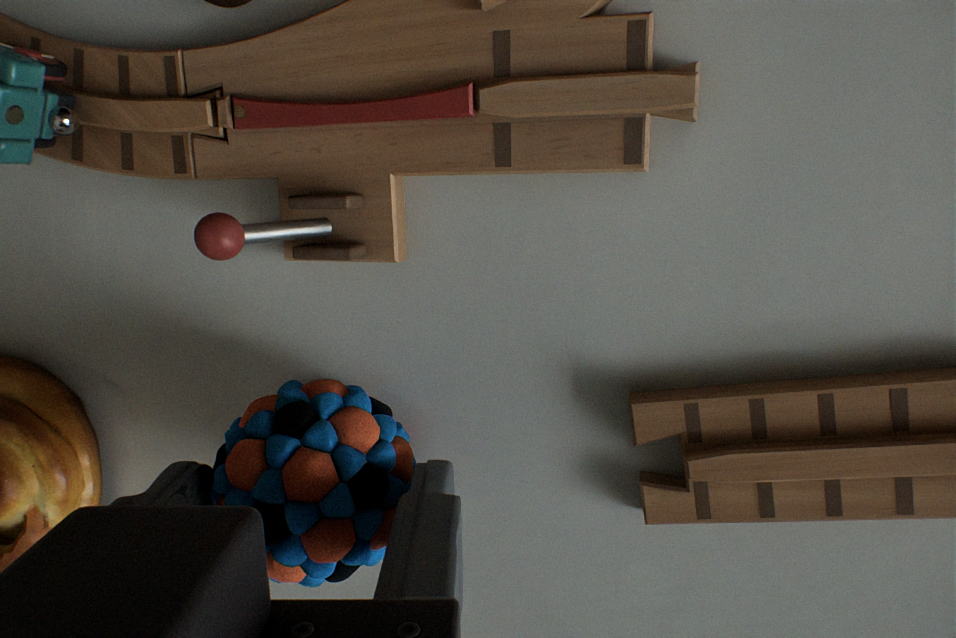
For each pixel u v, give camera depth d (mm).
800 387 184
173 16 219
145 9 221
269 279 232
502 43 184
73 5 228
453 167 196
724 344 195
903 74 168
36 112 203
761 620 211
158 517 106
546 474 220
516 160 191
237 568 98
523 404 217
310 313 230
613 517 217
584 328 205
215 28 216
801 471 184
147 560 94
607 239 198
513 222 204
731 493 195
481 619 240
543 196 200
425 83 193
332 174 207
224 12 214
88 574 91
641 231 194
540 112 181
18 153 203
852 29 169
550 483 220
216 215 178
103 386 263
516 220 204
